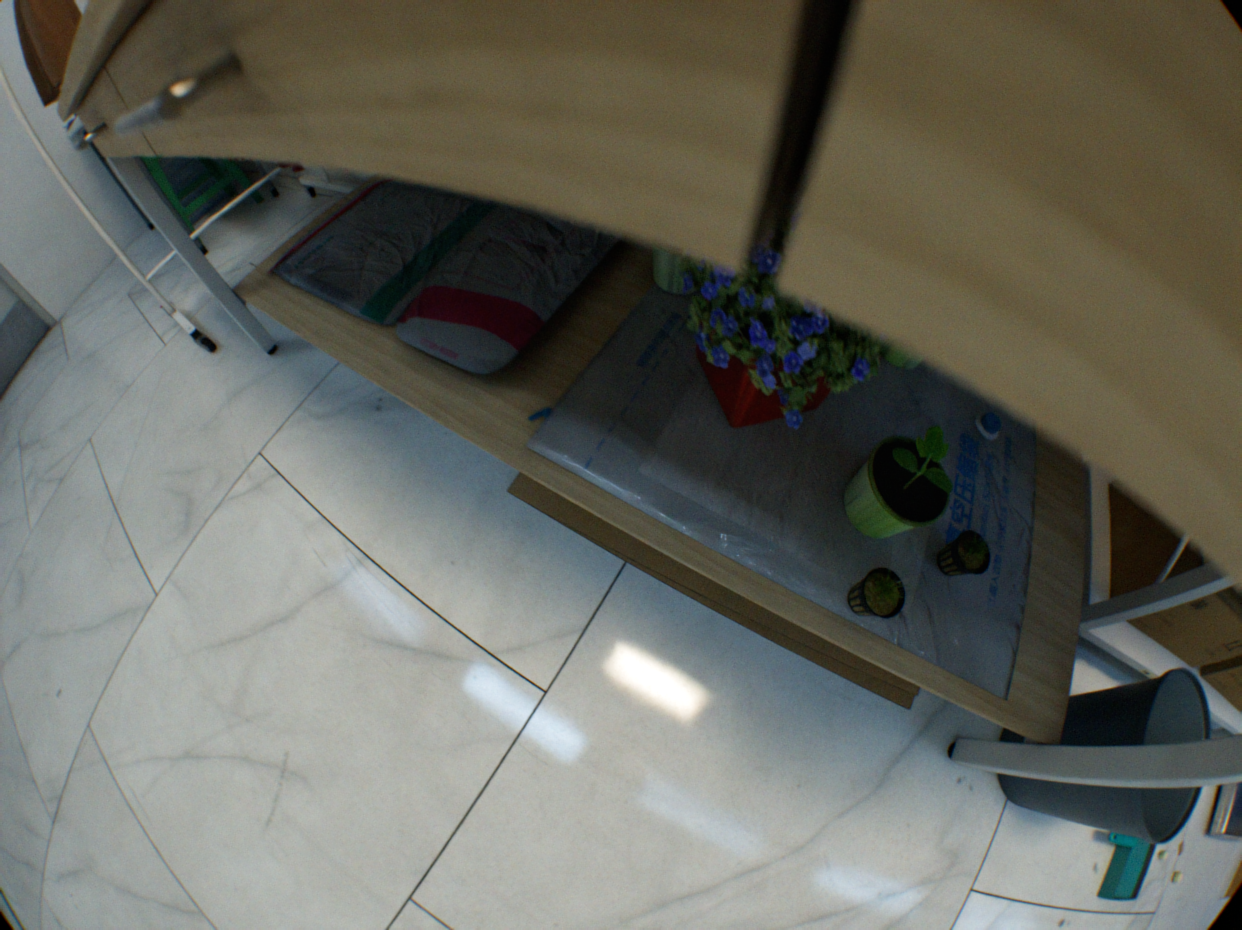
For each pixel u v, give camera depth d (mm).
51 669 520
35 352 1138
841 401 566
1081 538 451
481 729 559
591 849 477
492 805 506
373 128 109
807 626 434
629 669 598
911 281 70
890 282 73
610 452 540
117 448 816
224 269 1152
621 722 563
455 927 413
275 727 541
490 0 62
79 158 969
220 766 497
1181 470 51
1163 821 188
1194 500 51
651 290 674
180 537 697
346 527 709
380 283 701
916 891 399
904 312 76
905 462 389
